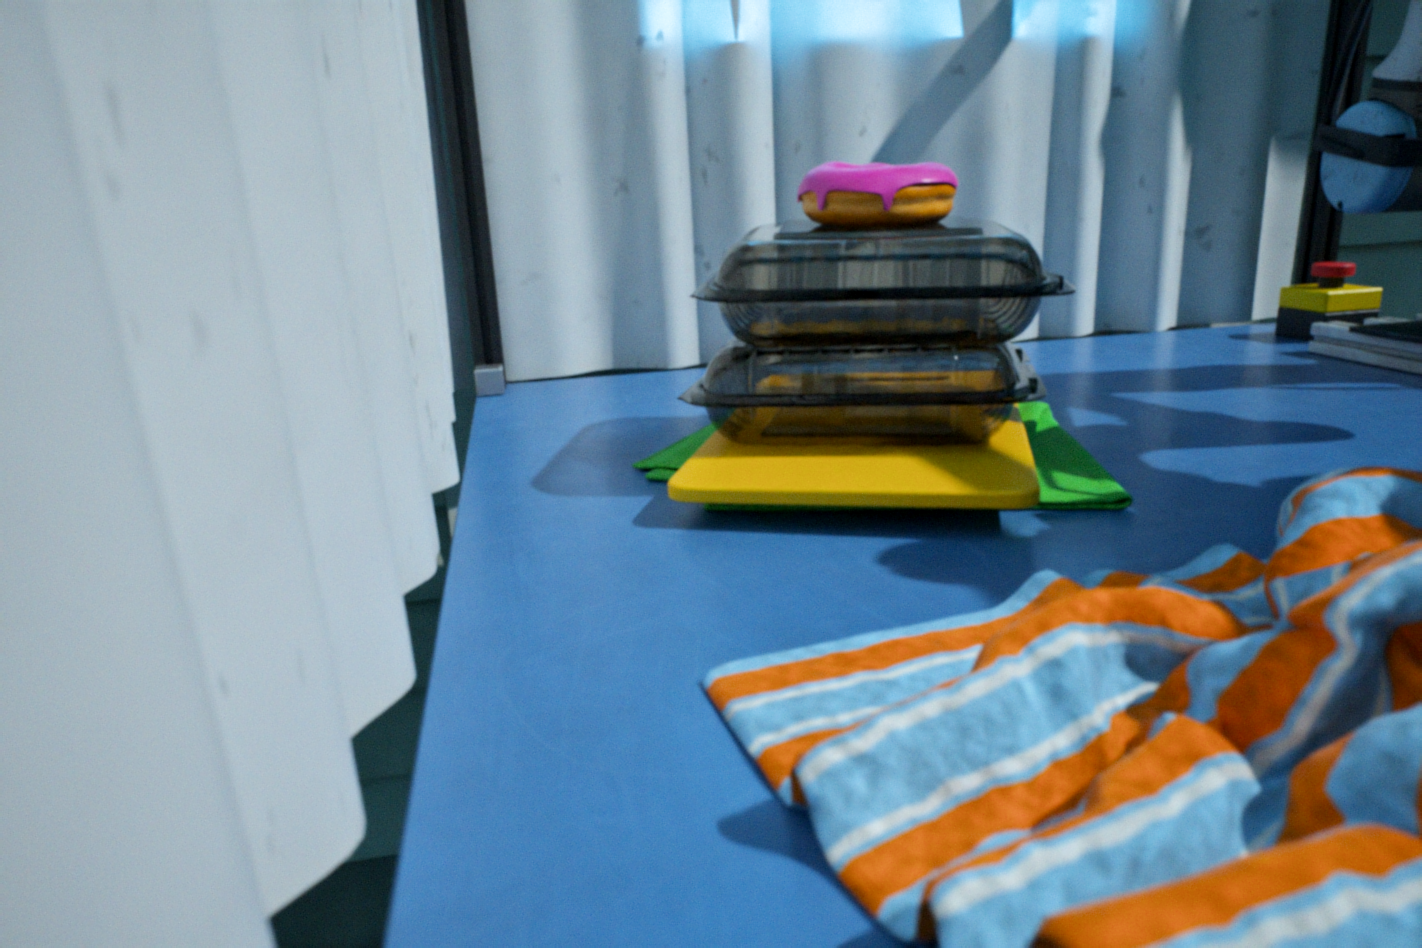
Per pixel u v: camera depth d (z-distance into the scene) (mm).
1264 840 275
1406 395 798
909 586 474
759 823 304
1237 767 284
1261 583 431
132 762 155
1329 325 961
